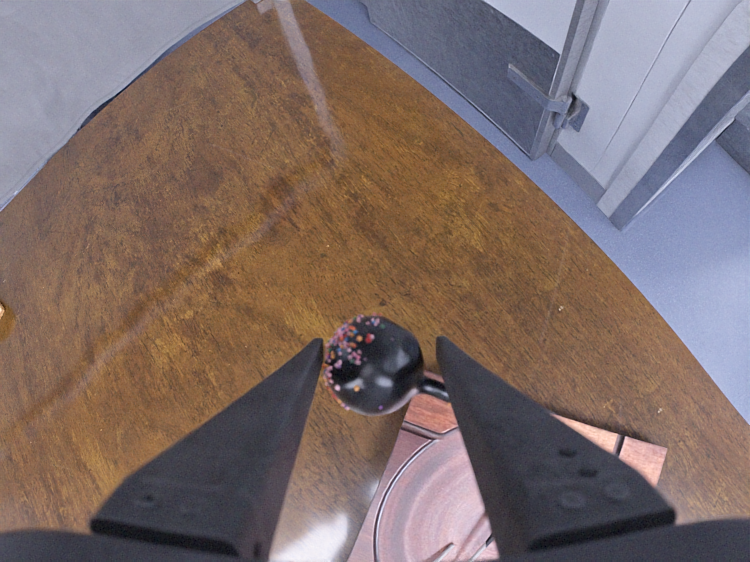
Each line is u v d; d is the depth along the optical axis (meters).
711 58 0.625
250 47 0.562
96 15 0.467
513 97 1.239
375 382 0.135
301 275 0.439
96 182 0.532
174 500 0.061
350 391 0.137
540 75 1.051
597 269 0.397
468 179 0.445
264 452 0.079
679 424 0.339
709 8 0.581
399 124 0.478
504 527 0.066
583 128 1.153
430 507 0.340
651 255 1.254
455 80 1.476
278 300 0.435
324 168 0.474
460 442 0.350
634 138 0.985
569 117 1.123
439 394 0.150
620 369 0.365
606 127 1.058
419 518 0.337
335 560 0.350
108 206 0.513
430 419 0.354
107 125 0.566
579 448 0.075
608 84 0.939
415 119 0.478
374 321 0.145
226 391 0.413
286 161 0.485
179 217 0.486
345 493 0.369
